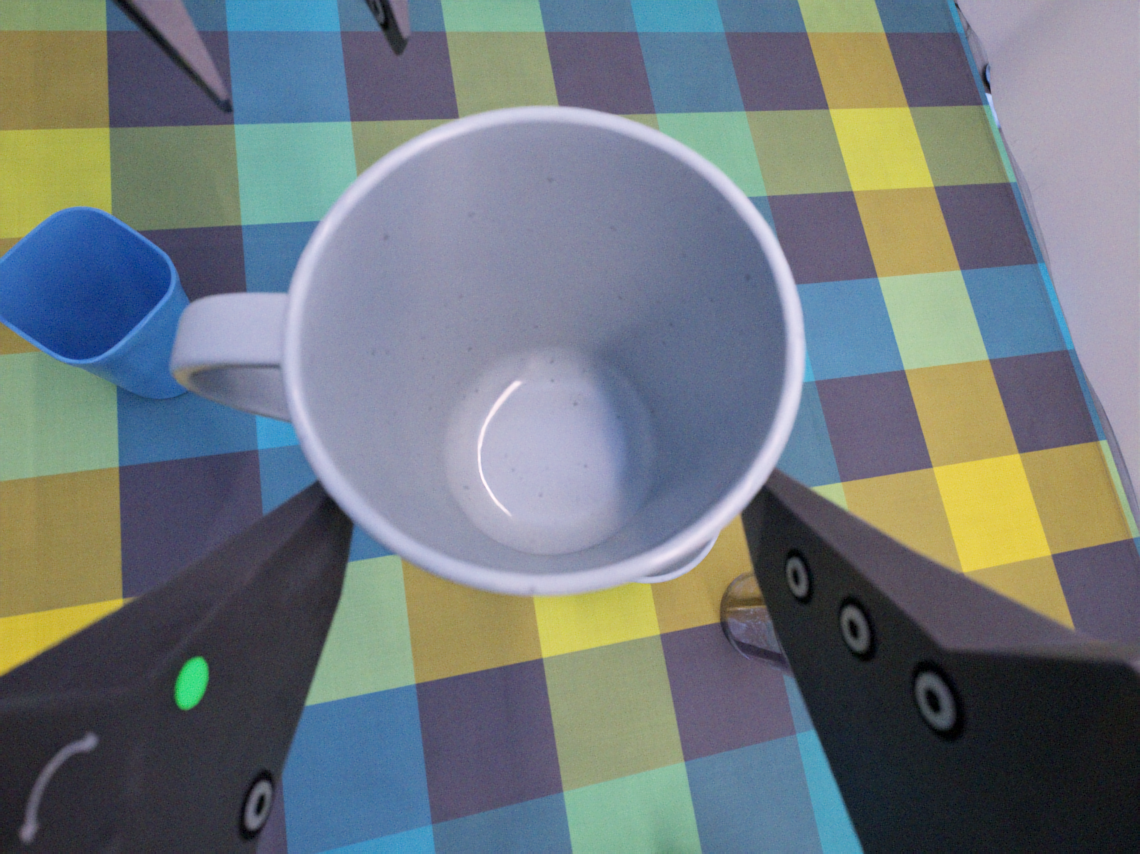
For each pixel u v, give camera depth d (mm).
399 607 394
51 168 418
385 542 98
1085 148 513
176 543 380
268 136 450
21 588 361
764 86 537
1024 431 503
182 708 76
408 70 482
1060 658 59
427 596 398
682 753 403
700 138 514
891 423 484
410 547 97
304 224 440
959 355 509
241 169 441
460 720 385
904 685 81
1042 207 552
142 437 390
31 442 379
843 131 541
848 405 481
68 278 340
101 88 437
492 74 494
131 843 69
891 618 82
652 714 405
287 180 445
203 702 80
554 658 403
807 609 103
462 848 370
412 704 382
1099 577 484
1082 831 58
